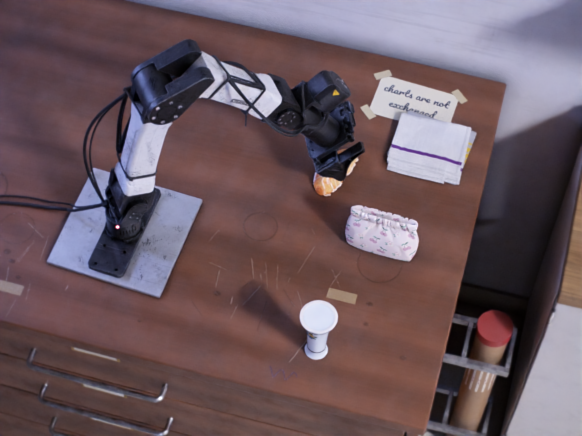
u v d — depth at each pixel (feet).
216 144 8.636
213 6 9.178
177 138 8.655
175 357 7.810
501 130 9.461
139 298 8.016
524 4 8.367
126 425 8.564
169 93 7.133
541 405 9.471
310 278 8.116
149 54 9.027
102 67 8.960
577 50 8.579
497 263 10.869
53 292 8.024
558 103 9.057
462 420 10.129
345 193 8.453
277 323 7.946
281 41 9.110
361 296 8.057
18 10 9.223
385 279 8.123
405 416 7.638
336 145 8.112
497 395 10.969
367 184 8.493
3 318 7.920
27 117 8.724
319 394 7.703
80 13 9.215
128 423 8.567
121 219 7.906
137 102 7.363
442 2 8.555
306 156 8.600
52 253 8.135
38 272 8.096
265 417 8.190
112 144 8.620
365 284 8.102
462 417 10.092
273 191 8.450
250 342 7.874
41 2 9.266
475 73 9.036
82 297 8.011
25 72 8.926
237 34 9.136
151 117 7.194
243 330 7.916
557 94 8.985
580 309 8.298
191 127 8.705
